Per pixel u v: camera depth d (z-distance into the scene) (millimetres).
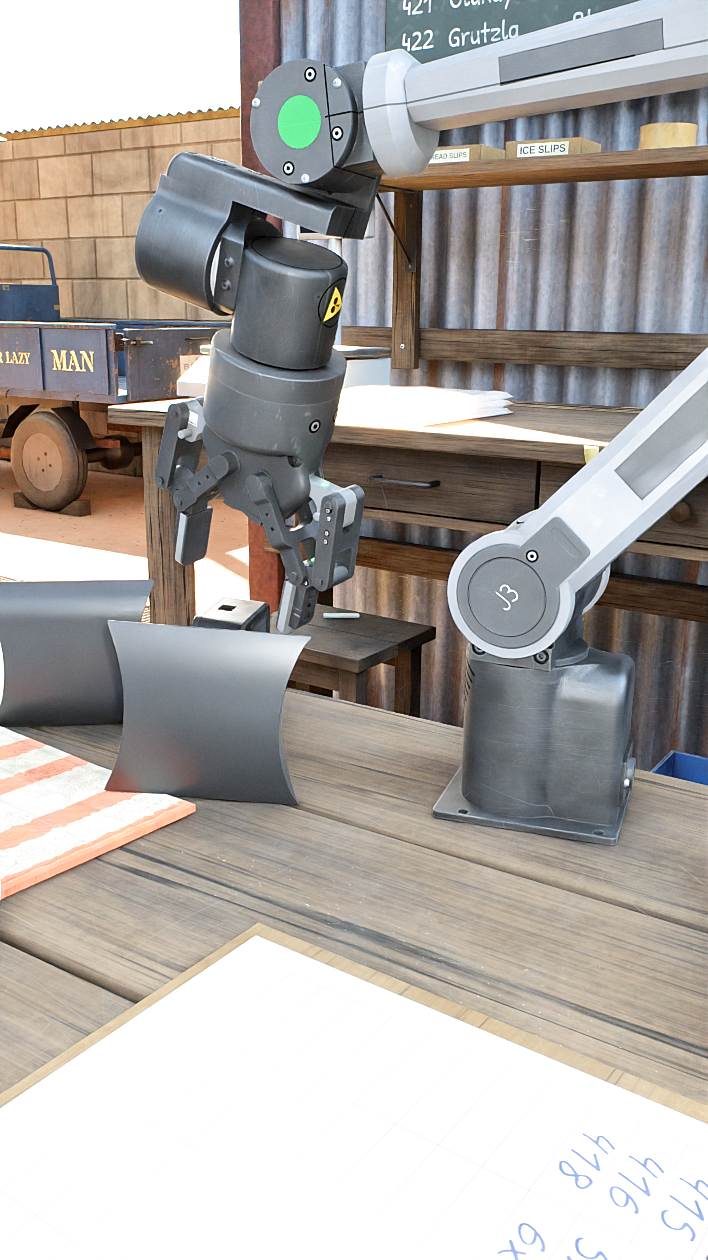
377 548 2704
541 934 476
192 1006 417
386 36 2337
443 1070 384
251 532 2937
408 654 2106
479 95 503
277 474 628
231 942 460
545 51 486
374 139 525
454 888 513
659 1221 321
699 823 580
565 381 2402
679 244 2213
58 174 6709
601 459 518
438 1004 421
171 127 6171
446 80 507
